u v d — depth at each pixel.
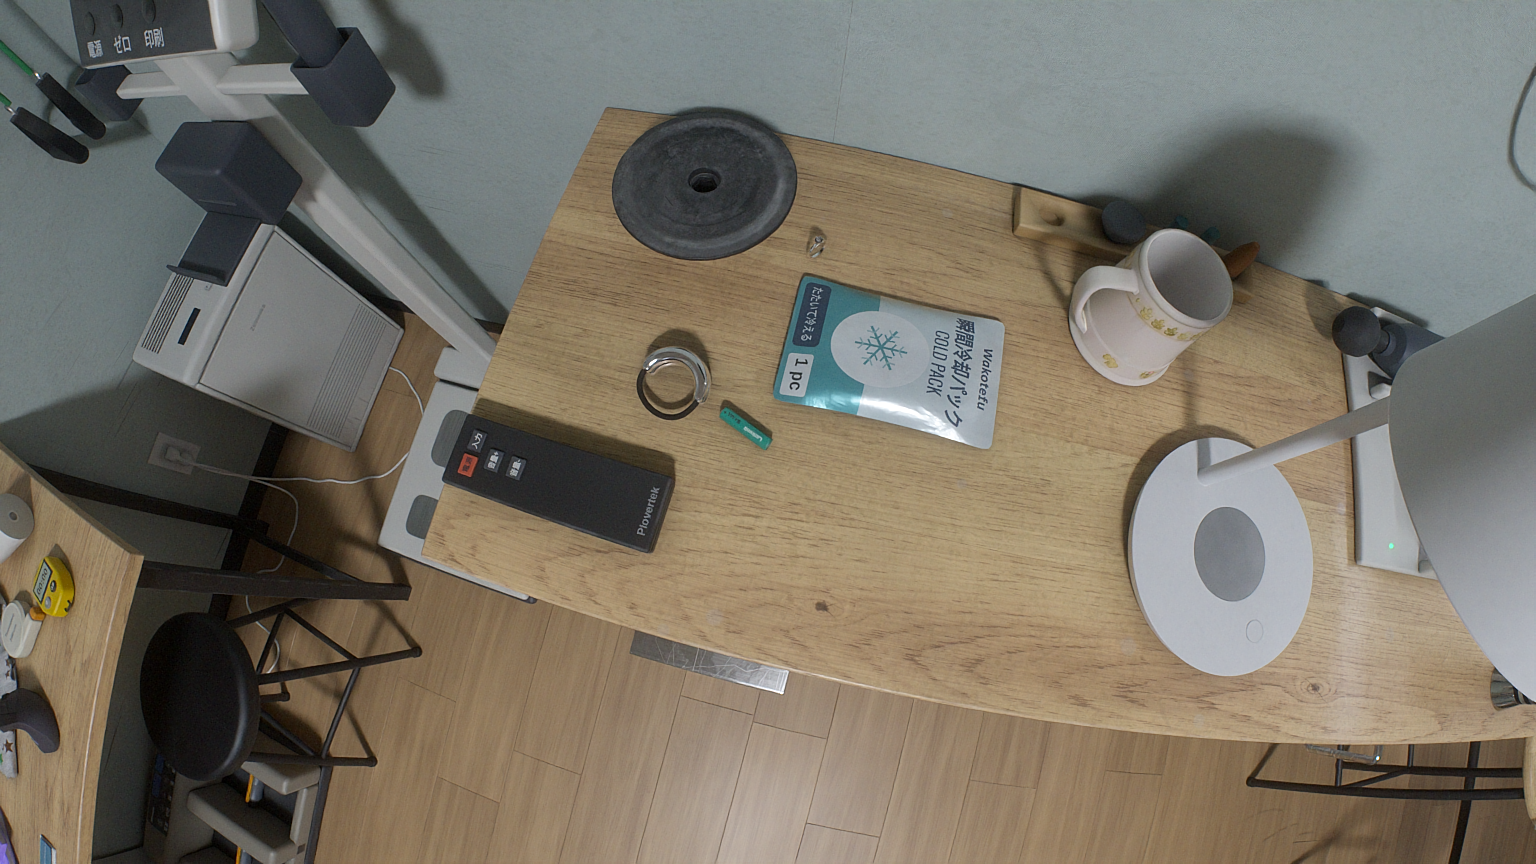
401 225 0.916
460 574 1.109
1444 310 0.422
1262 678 0.361
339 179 0.607
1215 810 0.955
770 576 0.402
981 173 0.513
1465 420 0.150
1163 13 0.310
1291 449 0.305
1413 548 0.374
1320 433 0.280
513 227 0.839
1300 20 0.268
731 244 0.432
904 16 0.383
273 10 0.308
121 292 0.774
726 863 0.977
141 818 0.820
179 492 0.973
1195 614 0.366
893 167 0.514
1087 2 0.325
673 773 1.038
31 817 0.357
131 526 0.856
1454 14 0.201
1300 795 0.940
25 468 0.516
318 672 0.853
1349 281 0.455
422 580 1.162
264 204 0.486
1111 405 0.437
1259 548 0.379
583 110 0.563
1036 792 1.003
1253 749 0.992
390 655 1.026
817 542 0.409
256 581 0.722
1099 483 0.417
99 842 0.692
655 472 0.407
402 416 1.285
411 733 1.055
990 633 0.385
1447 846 0.812
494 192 0.754
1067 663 0.375
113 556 0.477
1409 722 0.331
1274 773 0.967
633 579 0.402
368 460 1.250
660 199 0.448
